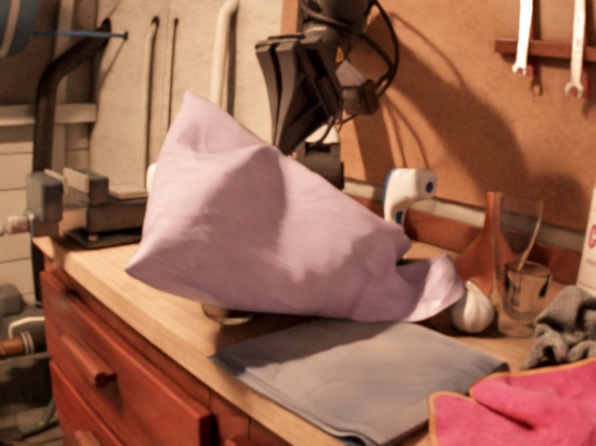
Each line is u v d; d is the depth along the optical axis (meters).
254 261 0.453
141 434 0.601
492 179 0.788
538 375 0.425
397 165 0.916
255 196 0.489
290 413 0.387
